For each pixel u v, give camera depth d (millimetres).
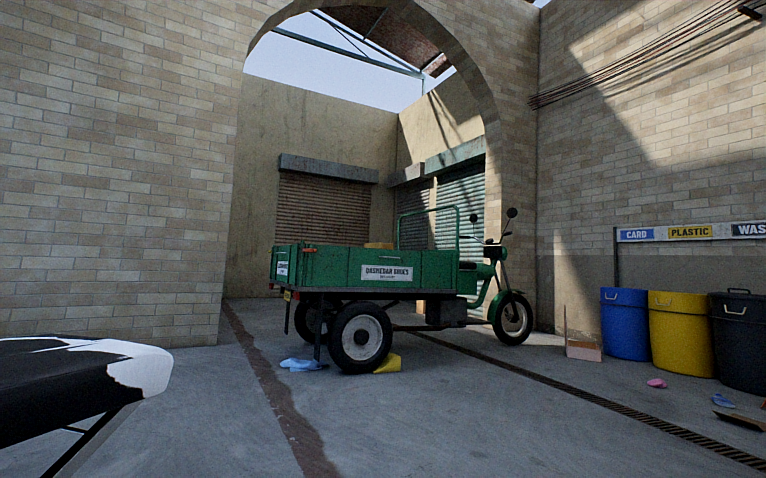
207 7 3290
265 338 3455
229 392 2044
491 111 4812
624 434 1803
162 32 3124
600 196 4148
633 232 3786
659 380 2627
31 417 644
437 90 7323
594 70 4376
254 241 7114
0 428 615
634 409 2153
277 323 4303
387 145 8567
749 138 3162
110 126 2918
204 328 3083
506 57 4852
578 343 3603
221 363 2593
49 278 2706
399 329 2910
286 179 7470
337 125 8052
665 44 3768
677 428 1949
